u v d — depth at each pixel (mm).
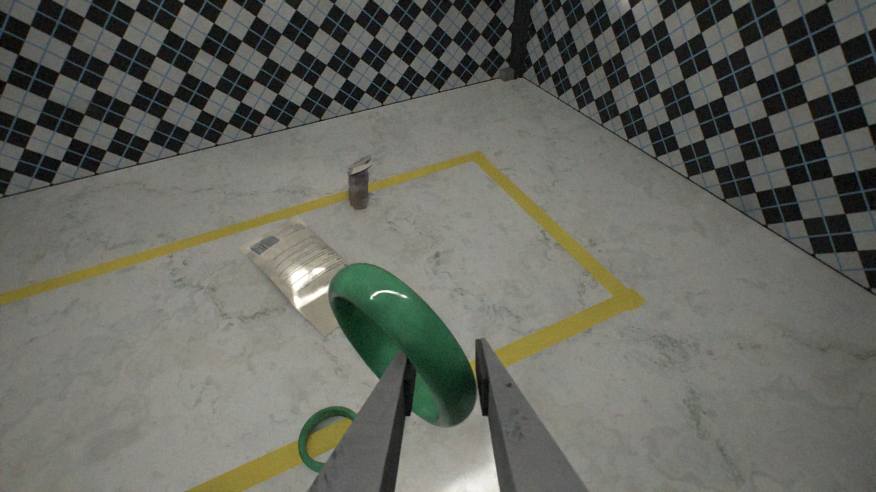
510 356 576
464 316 626
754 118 702
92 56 798
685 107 803
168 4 801
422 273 689
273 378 563
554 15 1027
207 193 861
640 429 503
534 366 565
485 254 715
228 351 595
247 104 965
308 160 937
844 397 523
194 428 519
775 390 532
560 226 760
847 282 651
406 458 487
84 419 531
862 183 602
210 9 833
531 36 1125
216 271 705
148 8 792
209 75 899
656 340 588
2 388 564
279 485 471
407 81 1099
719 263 686
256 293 669
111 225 798
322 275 659
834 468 467
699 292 645
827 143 624
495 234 750
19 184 868
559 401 530
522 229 757
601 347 582
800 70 625
